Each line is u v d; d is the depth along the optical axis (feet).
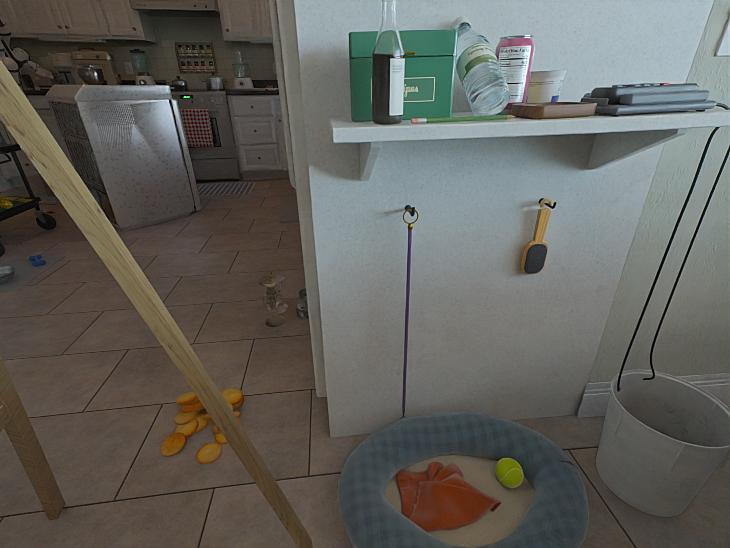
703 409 3.183
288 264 7.552
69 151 9.954
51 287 6.854
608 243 3.187
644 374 3.391
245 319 5.806
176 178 9.847
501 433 3.335
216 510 3.231
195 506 3.267
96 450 3.792
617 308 3.500
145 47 13.683
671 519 3.135
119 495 3.377
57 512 3.200
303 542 2.839
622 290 3.416
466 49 2.132
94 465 3.646
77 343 5.356
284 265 7.514
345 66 2.409
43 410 4.277
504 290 3.284
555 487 2.902
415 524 2.764
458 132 1.924
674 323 3.648
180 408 4.039
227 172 13.764
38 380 4.709
